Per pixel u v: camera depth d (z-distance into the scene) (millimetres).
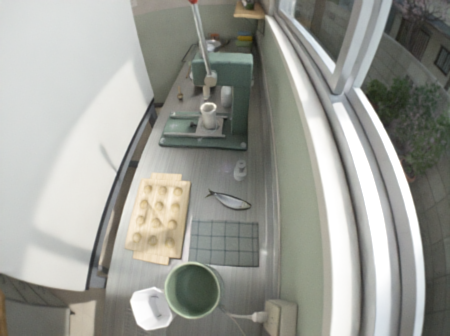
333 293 155
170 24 1364
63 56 305
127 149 761
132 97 735
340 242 187
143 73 791
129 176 1696
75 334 790
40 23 176
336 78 282
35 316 462
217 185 676
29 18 133
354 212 208
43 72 253
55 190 355
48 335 489
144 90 835
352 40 208
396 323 94
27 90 217
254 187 670
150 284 483
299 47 440
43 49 225
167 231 563
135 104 772
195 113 868
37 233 273
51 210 336
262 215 613
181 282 476
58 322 668
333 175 238
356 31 192
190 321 427
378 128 217
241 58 524
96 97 498
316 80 348
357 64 248
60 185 376
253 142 785
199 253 543
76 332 806
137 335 382
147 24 1343
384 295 120
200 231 581
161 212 598
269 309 323
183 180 688
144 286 478
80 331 826
